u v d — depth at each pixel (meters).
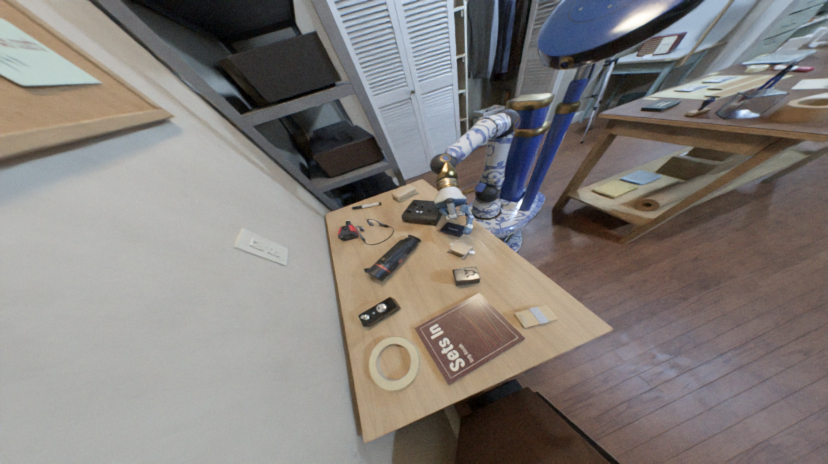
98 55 0.316
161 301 0.203
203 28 0.852
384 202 0.799
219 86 0.688
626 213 1.104
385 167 0.893
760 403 0.670
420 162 2.284
